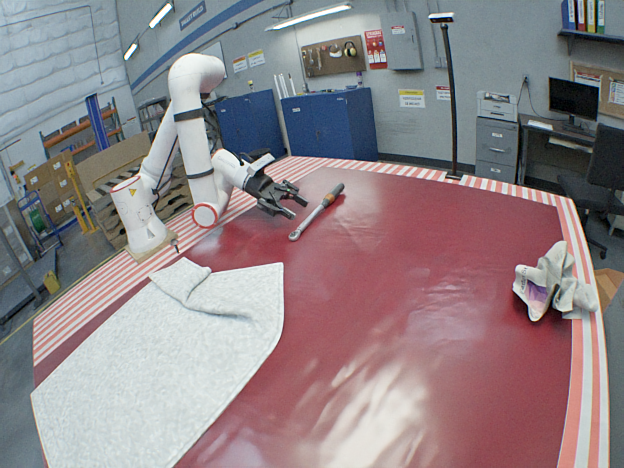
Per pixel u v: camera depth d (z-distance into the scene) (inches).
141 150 132.89
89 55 207.82
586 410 7.29
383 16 84.43
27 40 134.46
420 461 9.21
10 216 88.68
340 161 47.04
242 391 14.55
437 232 24.83
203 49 161.10
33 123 181.82
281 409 13.29
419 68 90.06
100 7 187.23
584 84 47.01
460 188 31.77
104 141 180.92
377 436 11.02
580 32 37.58
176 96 22.40
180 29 163.60
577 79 51.47
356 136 111.91
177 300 22.42
